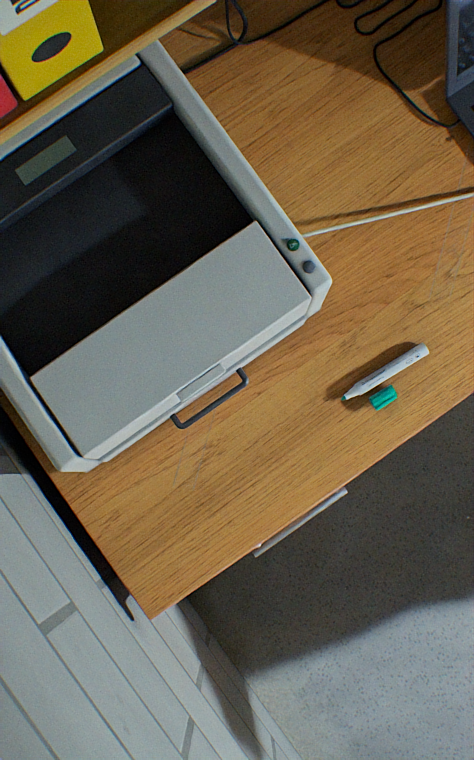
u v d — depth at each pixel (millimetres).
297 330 1467
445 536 2190
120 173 1305
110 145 1273
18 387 1250
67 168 1270
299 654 2171
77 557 1390
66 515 1517
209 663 1854
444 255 1475
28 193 1267
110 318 1291
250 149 1486
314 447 1455
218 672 1882
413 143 1487
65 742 834
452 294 1471
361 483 2198
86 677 1030
